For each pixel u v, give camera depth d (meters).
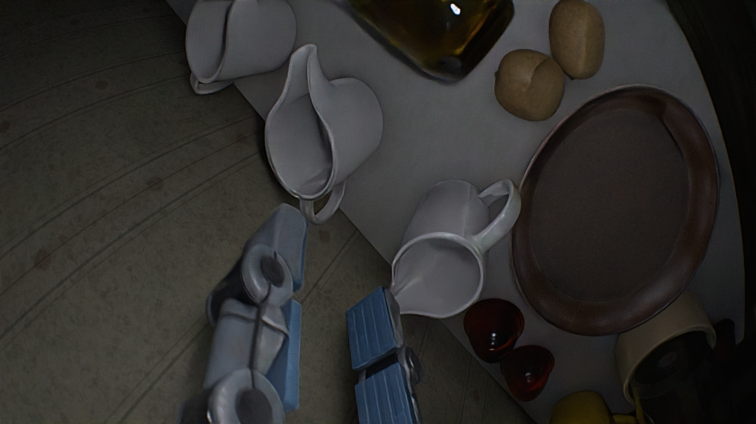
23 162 0.101
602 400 0.245
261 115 0.287
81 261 0.121
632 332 0.195
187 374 0.142
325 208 0.253
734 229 0.123
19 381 0.057
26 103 0.110
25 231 0.092
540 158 0.183
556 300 0.228
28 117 0.110
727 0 0.291
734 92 0.405
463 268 0.229
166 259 0.169
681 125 0.124
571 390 0.277
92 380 0.096
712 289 0.151
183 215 0.194
